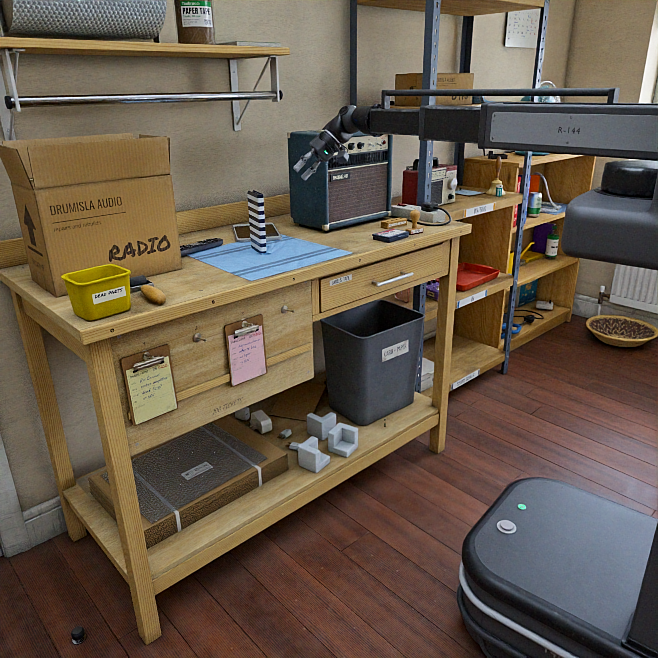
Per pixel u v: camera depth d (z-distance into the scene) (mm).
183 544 1554
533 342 3208
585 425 2426
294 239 1767
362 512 1953
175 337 1310
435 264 1904
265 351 1495
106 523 1634
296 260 1552
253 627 1544
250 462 1784
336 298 1628
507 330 2811
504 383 2776
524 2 2157
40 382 1633
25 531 1794
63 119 1565
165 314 1236
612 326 3323
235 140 1940
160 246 1439
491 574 1353
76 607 1612
